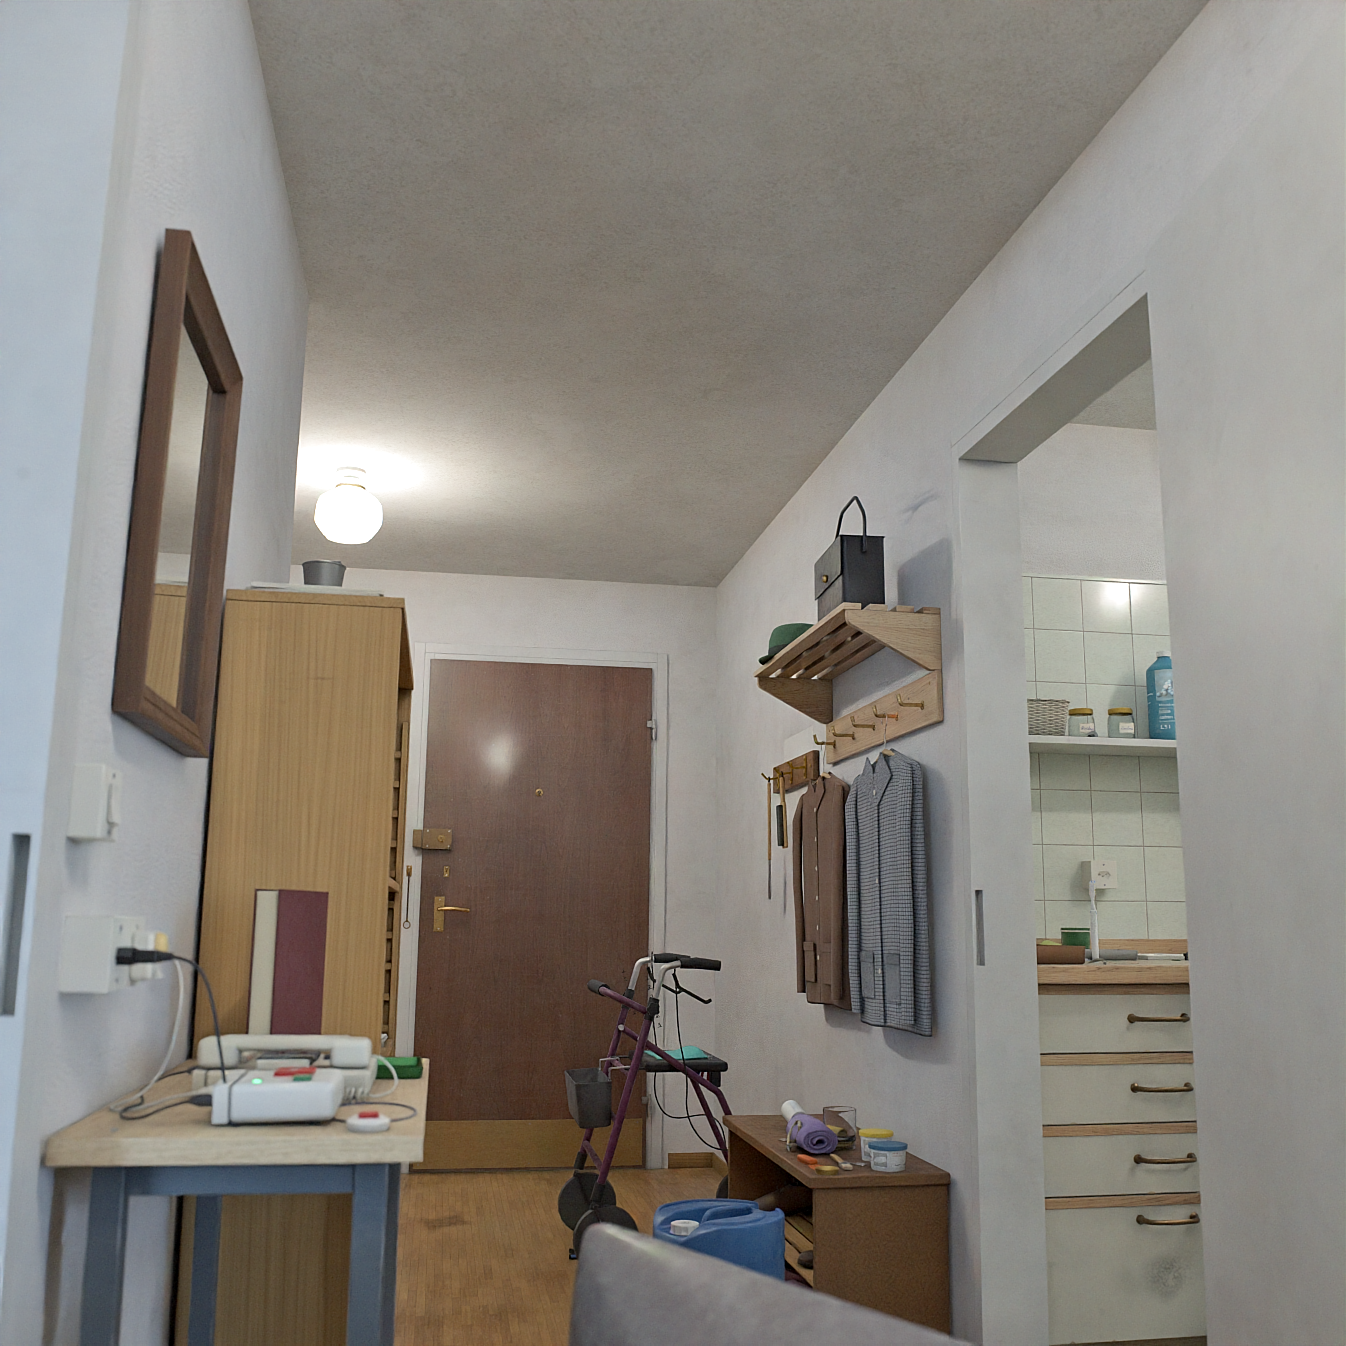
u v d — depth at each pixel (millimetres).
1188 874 1853
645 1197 4692
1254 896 1661
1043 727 3424
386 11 2085
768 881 4374
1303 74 1568
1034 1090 2745
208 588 1861
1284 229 1612
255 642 2068
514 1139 5142
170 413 1500
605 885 5384
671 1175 5103
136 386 1483
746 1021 4833
